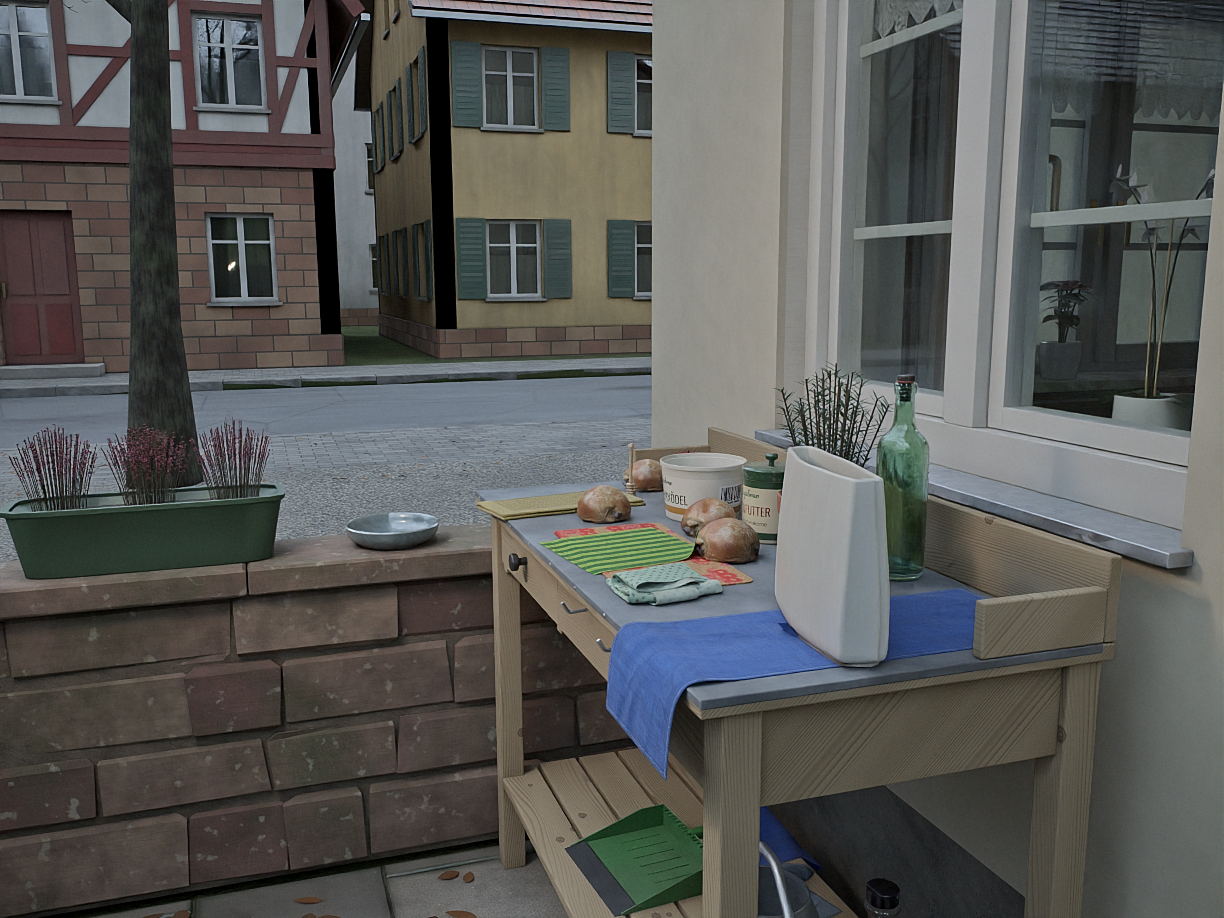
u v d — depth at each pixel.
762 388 2.404
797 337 2.340
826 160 2.237
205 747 2.253
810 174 2.280
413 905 2.240
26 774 2.142
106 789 2.192
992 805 1.715
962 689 1.273
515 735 2.326
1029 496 1.639
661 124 2.883
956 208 1.820
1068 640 1.286
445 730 2.409
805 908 1.531
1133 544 1.352
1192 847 1.342
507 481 6.945
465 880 2.328
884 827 2.027
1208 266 1.268
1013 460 1.721
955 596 1.496
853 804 2.132
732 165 2.481
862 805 2.099
